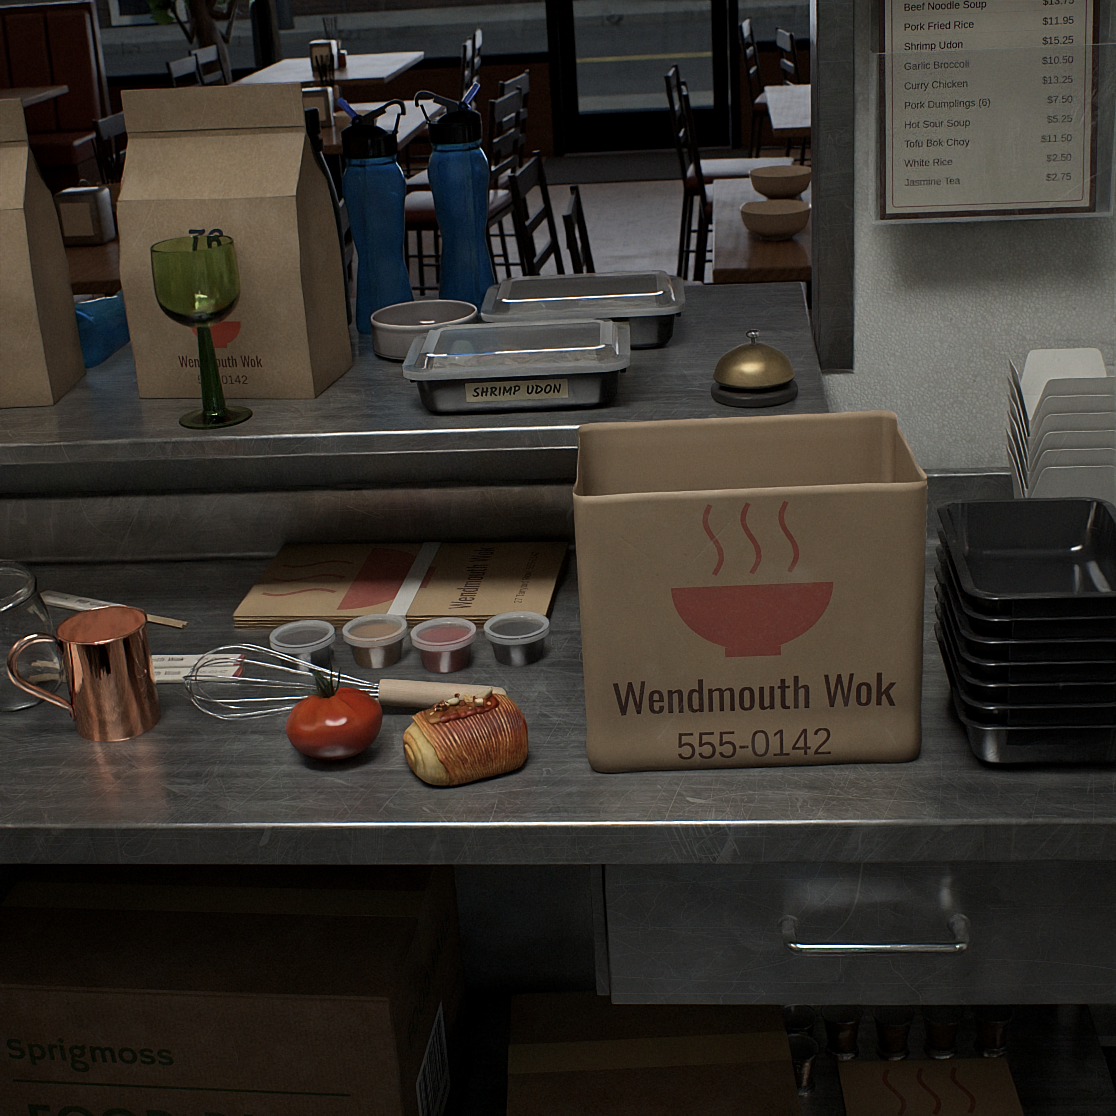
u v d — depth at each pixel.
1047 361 1.701
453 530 1.901
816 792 1.375
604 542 1.344
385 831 1.371
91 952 1.706
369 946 1.690
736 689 1.391
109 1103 1.704
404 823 1.369
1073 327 1.787
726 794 1.381
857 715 1.397
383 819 1.376
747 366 1.628
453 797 1.402
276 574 1.840
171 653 1.702
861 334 1.811
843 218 1.761
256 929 1.729
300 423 1.675
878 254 1.776
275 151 1.707
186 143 1.732
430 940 1.792
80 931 1.743
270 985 1.638
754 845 1.346
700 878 1.387
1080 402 1.614
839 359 1.819
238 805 1.410
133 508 1.925
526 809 1.377
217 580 1.877
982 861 1.335
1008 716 1.353
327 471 1.924
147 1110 1.700
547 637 1.686
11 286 1.741
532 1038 1.821
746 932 1.404
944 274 1.778
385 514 1.901
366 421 1.668
